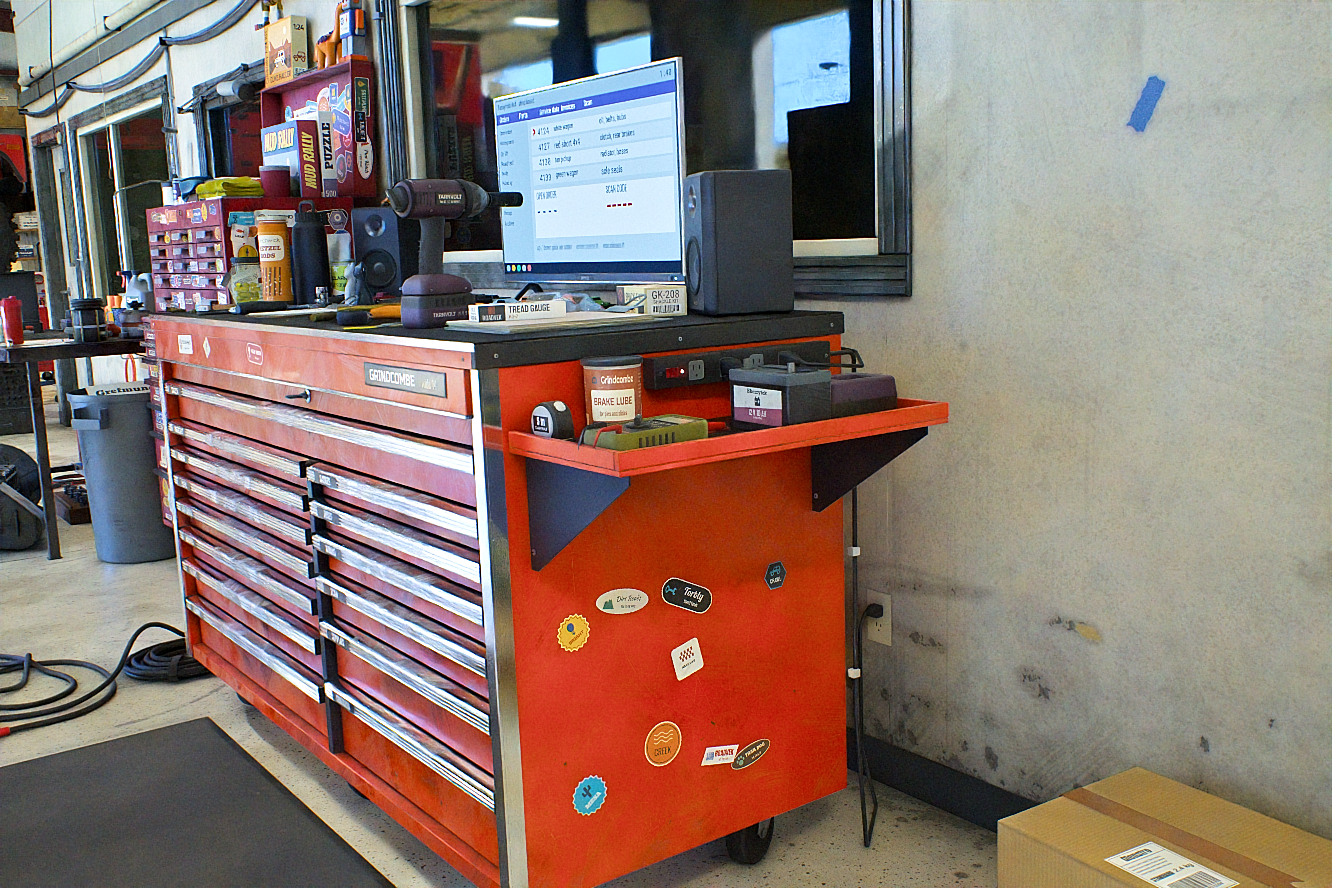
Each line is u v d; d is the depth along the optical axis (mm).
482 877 2109
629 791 2138
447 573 2126
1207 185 2032
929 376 2557
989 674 2528
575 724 2056
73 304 5192
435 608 2182
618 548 2069
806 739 2378
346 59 4409
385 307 2642
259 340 2616
